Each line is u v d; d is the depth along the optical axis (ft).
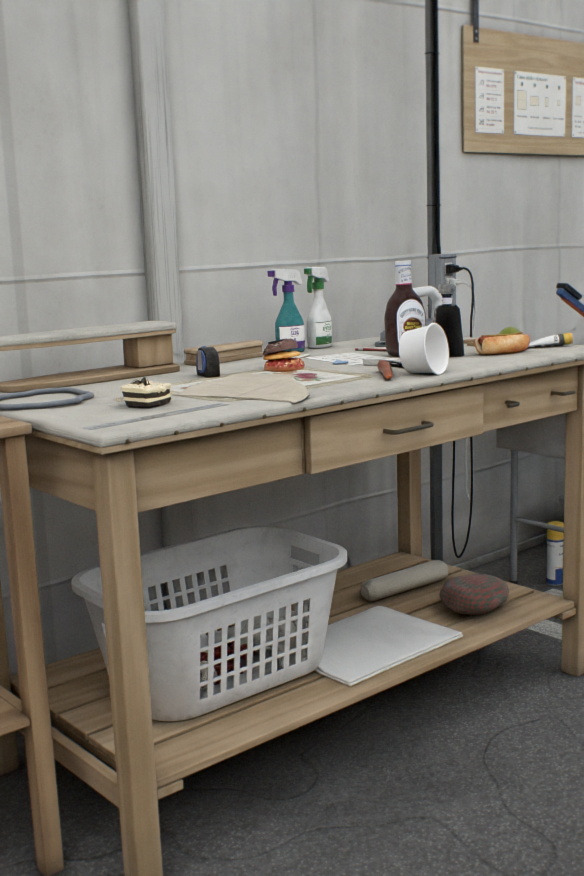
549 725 8.377
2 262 8.048
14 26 7.864
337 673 7.732
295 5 9.559
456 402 7.650
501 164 11.738
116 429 5.825
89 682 7.822
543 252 12.472
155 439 5.902
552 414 8.568
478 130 11.332
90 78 8.345
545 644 9.986
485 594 8.726
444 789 7.486
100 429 5.843
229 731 6.971
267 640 8.134
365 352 8.985
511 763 7.811
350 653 8.103
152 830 6.349
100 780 6.633
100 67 8.390
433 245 10.571
